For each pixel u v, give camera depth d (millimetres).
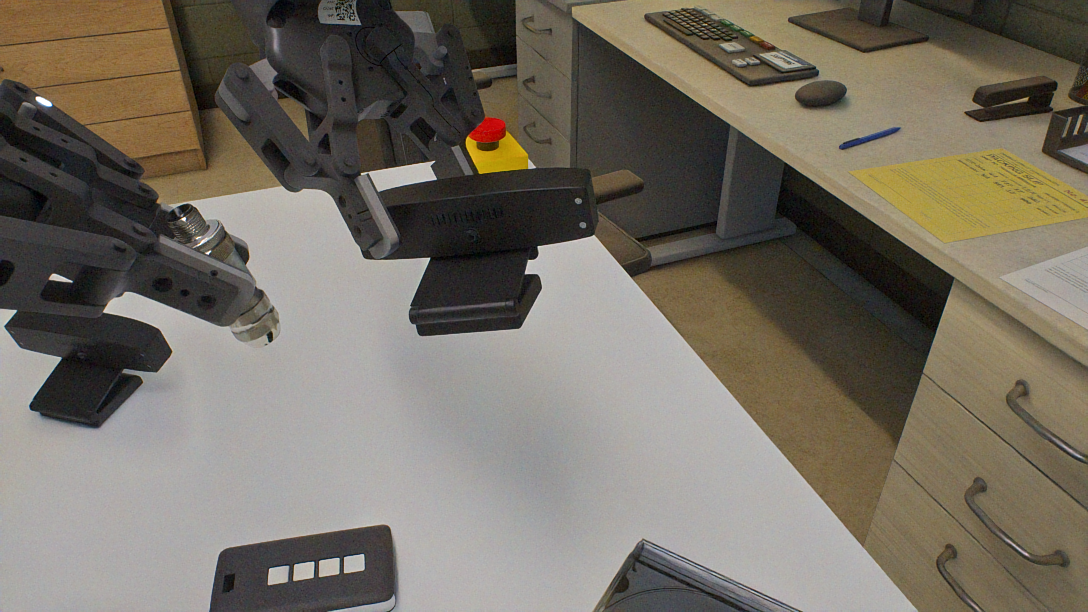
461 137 431
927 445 1176
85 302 262
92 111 2651
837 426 1843
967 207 1135
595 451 586
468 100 441
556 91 2205
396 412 620
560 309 728
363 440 596
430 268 415
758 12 1900
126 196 302
